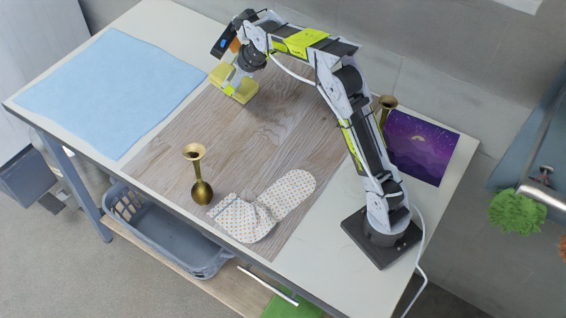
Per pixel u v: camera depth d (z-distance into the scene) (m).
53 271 1.950
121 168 1.213
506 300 1.768
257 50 1.131
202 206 1.155
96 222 1.880
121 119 1.305
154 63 1.435
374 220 1.054
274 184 1.196
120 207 1.923
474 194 1.473
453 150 1.278
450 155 1.268
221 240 1.114
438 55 1.200
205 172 1.214
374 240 1.084
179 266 1.732
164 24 1.548
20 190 2.031
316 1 1.293
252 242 1.098
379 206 1.012
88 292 1.903
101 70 1.411
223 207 1.153
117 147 1.247
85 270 1.956
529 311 1.737
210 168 1.221
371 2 1.200
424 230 1.105
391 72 1.320
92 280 1.933
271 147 1.267
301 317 1.678
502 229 1.404
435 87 1.273
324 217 1.150
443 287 1.948
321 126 1.314
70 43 1.918
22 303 1.870
